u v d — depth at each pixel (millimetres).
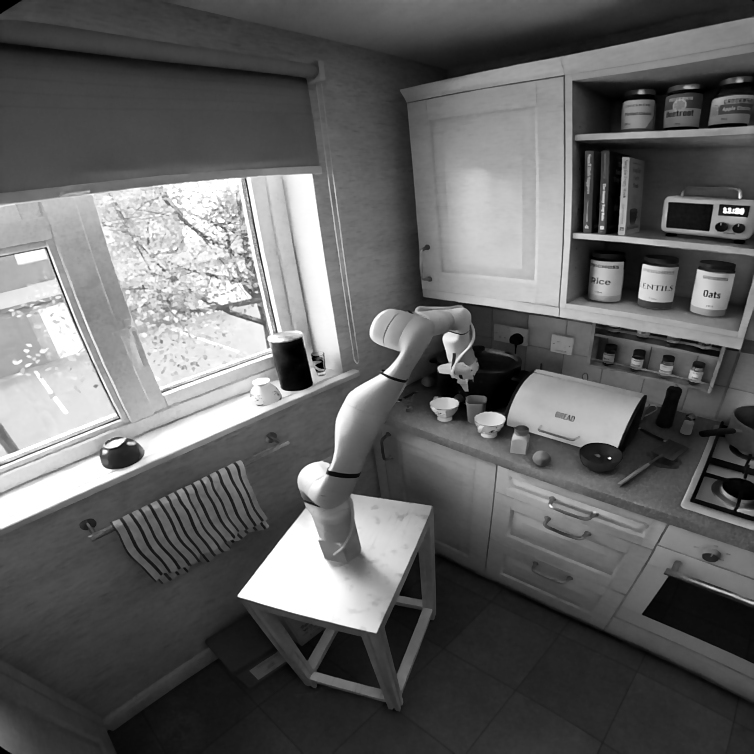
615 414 1184
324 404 1440
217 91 825
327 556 1028
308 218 1202
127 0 656
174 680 1289
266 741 1129
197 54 731
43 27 558
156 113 758
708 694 1146
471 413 1395
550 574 1372
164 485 1096
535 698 1212
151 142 776
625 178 944
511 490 1295
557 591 1381
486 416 1371
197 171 872
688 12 835
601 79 834
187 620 1279
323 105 1043
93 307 946
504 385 1437
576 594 1324
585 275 1230
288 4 757
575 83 867
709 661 1065
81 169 706
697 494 990
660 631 1140
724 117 767
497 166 1095
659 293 1058
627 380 1475
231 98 853
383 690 1084
